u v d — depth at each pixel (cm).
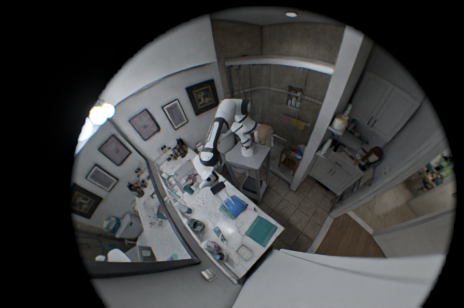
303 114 159.5
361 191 115.5
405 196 204.5
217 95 118.4
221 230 85.6
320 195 201.9
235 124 84.1
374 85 54.4
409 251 89.2
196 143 151.8
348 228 172.0
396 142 72.6
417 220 76.5
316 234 169.6
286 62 60.5
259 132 146.1
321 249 158.3
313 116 150.7
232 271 71.2
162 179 98.7
